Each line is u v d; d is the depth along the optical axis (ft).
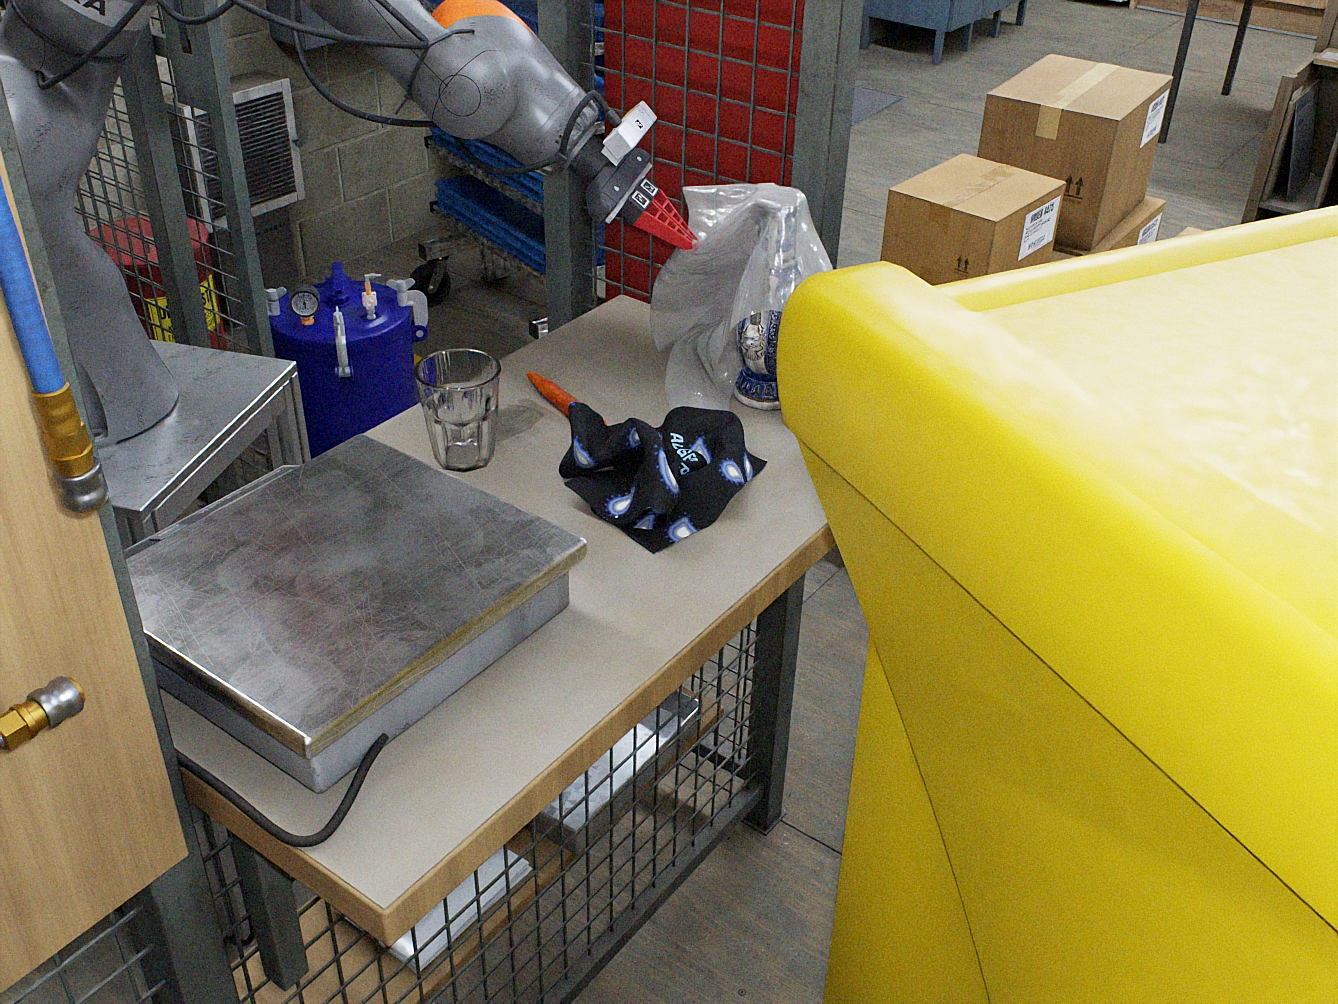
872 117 17.373
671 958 6.548
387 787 3.396
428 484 4.025
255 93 11.185
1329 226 3.724
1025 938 2.997
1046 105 9.614
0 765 2.901
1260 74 19.429
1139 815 2.532
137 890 3.381
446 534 3.813
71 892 3.201
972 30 21.070
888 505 3.013
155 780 3.296
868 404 2.992
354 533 3.807
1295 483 2.370
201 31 7.406
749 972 6.492
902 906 3.641
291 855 3.251
